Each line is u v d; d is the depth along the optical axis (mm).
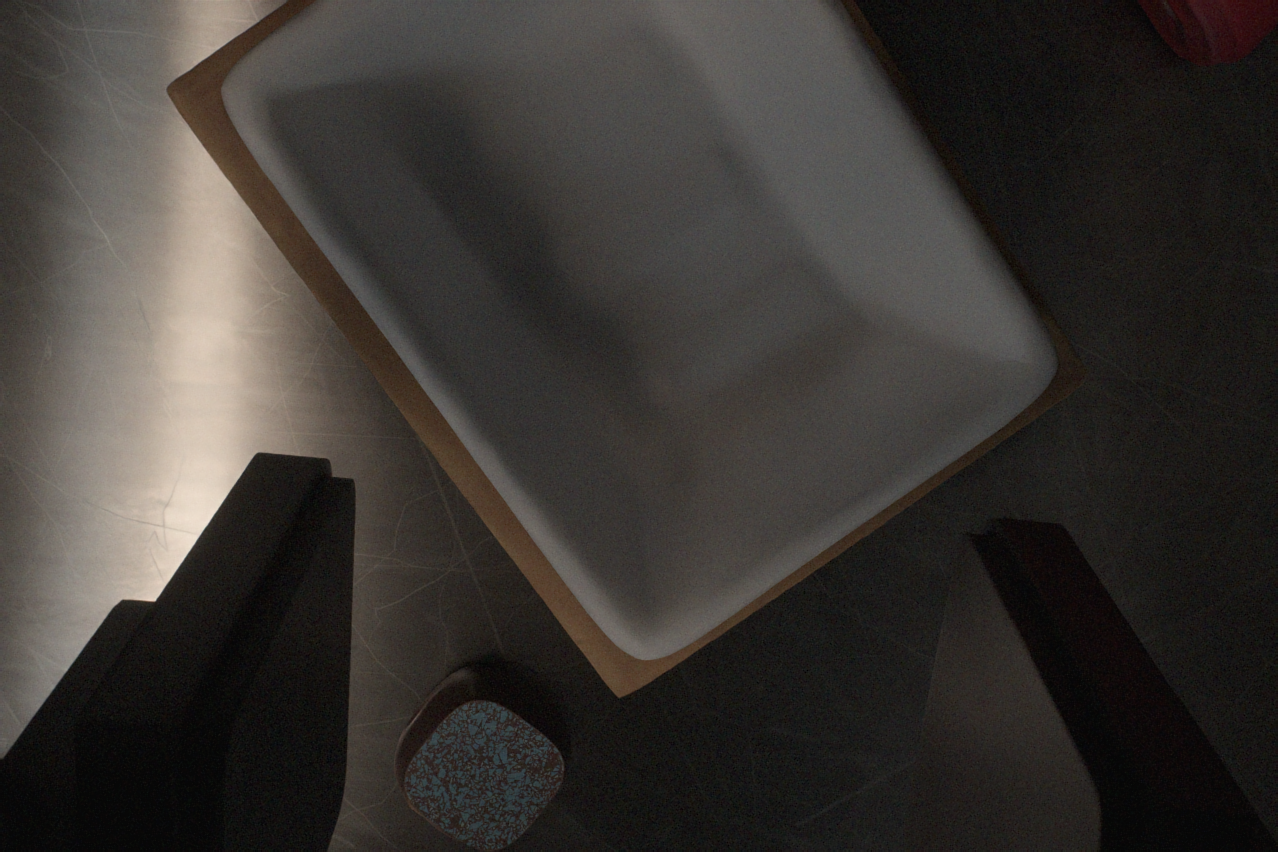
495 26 235
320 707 103
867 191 235
